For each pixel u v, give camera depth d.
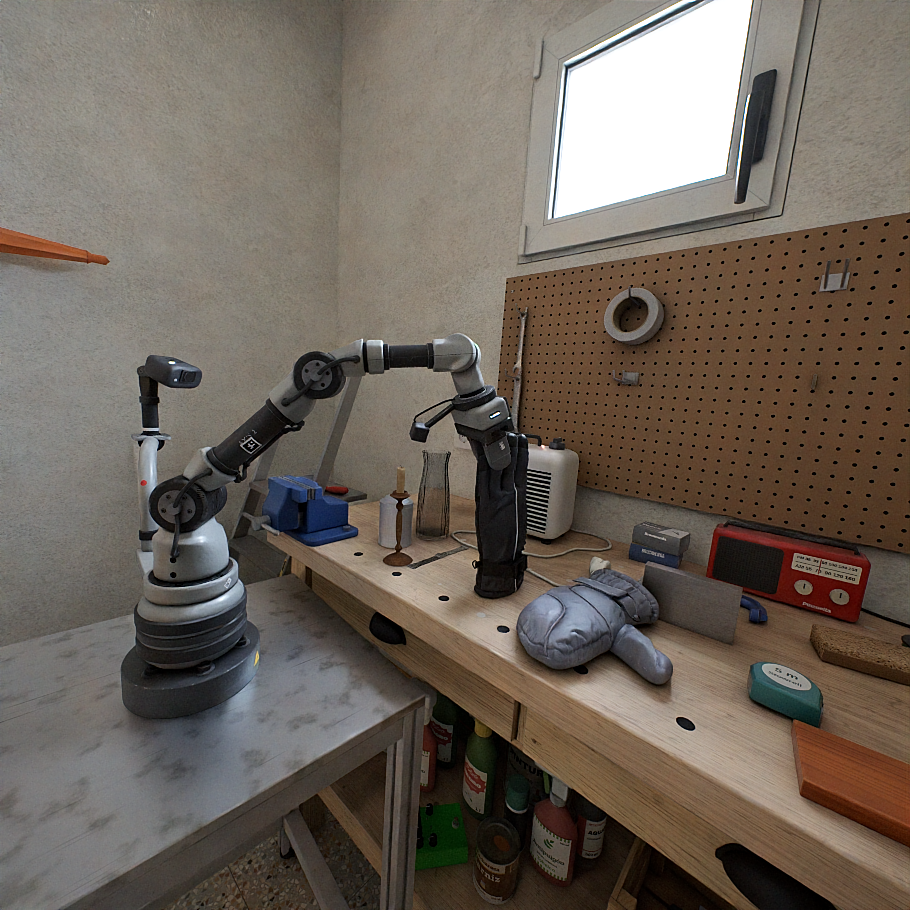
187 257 1.352
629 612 0.591
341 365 0.556
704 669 0.536
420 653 0.728
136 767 0.469
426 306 1.426
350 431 1.787
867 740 0.435
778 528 0.819
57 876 0.364
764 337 0.795
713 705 0.472
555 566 0.836
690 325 0.877
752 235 0.813
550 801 0.824
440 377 1.406
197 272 1.379
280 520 0.836
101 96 1.145
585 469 1.058
